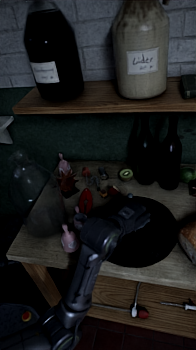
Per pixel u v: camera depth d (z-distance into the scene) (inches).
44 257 32.23
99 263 23.49
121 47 26.12
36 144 47.89
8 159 52.70
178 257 29.64
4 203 64.55
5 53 37.01
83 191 40.30
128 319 47.65
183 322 45.97
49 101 32.89
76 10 31.03
